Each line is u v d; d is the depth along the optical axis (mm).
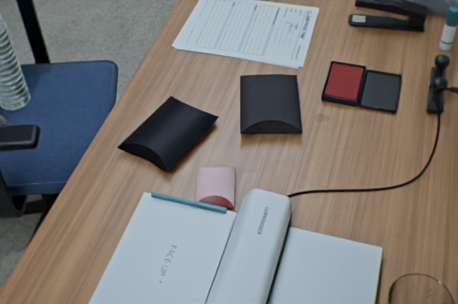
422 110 1198
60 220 1038
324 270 938
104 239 1009
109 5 2792
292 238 979
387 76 1264
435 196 1053
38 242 1008
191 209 1016
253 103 1178
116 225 1028
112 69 1767
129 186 1085
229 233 982
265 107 1163
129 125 1189
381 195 1057
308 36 1364
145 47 2574
